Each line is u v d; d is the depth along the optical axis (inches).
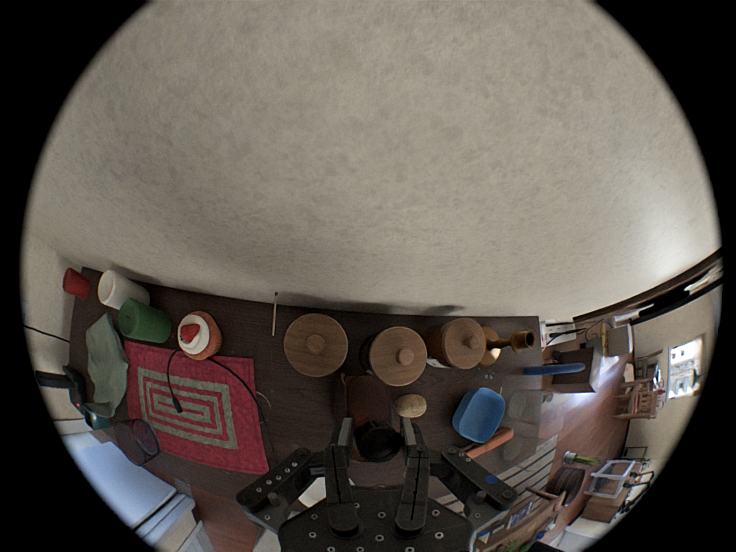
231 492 7.23
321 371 9.17
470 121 2.25
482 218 4.35
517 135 2.26
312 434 10.74
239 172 3.16
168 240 5.26
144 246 5.53
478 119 2.20
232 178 3.27
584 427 46.47
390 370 9.87
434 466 3.52
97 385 5.56
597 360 20.91
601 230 3.86
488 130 2.33
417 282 8.54
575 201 3.19
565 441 42.92
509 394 14.36
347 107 2.22
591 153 1.98
